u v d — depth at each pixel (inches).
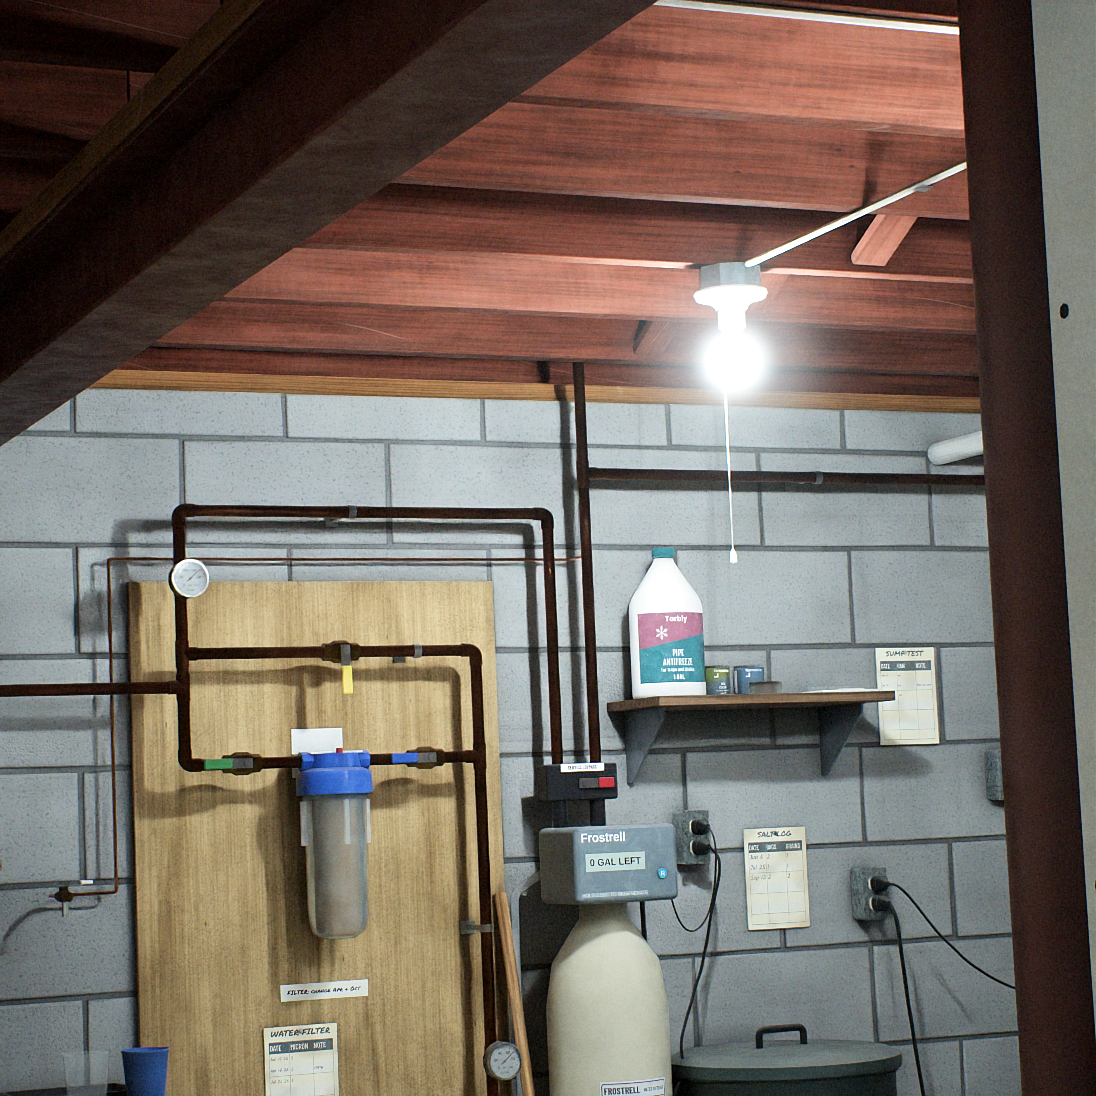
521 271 174.35
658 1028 187.46
